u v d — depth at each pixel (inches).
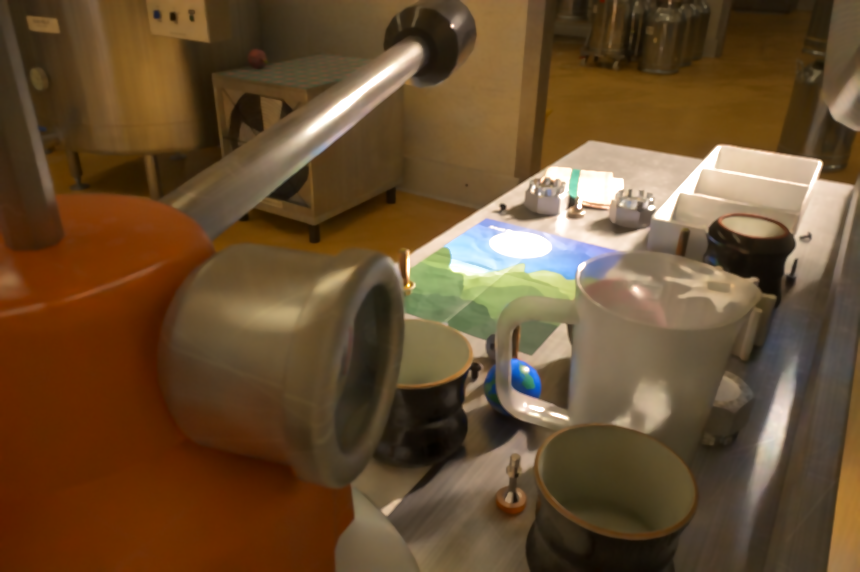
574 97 198.65
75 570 3.30
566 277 26.41
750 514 15.84
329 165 101.06
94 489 3.53
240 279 3.46
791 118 140.95
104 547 3.39
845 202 34.38
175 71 102.63
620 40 235.19
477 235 29.86
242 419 3.34
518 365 18.37
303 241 105.30
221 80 100.71
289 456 3.30
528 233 30.15
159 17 92.15
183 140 107.36
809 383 19.25
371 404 4.13
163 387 3.49
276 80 97.05
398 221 113.07
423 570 14.30
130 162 138.22
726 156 37.53
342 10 119.28
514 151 111.70
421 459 16.43
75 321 3.40
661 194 34.95
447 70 10.64
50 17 97.45
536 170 113.56
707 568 14.47
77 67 99.98
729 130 168.61
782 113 185.46
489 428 18.40
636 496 14.48
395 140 113.98
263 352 3.26
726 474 16.99
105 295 3.53
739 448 17.85
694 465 17.26
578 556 12.51
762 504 16.12
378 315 4.13
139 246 3.98
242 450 3.54
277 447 3.39
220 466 3.84
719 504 16.10
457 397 16.43
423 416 15.99
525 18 102.19
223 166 5.78
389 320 4.13
